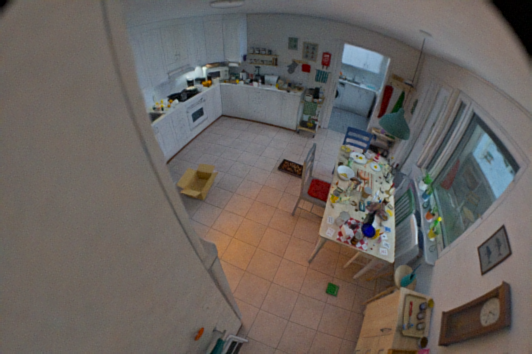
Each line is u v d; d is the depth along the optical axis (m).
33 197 0.077
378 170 2.167
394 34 1.403
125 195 0.166
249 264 2.270
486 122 0.703
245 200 2.846
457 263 0.967
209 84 3.540
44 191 0.085
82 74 0.078
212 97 3.713
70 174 0.104
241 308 1.962
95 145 0.117
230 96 3.882
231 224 2.605
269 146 3.642
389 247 1.539
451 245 1.155
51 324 0.096
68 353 0.112
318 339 1.722
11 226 0.062
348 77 4.470
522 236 0.297
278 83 3.348
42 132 0.070
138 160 0.167
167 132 3.007
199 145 3.711
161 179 0.210
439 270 1.191
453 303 0.840
